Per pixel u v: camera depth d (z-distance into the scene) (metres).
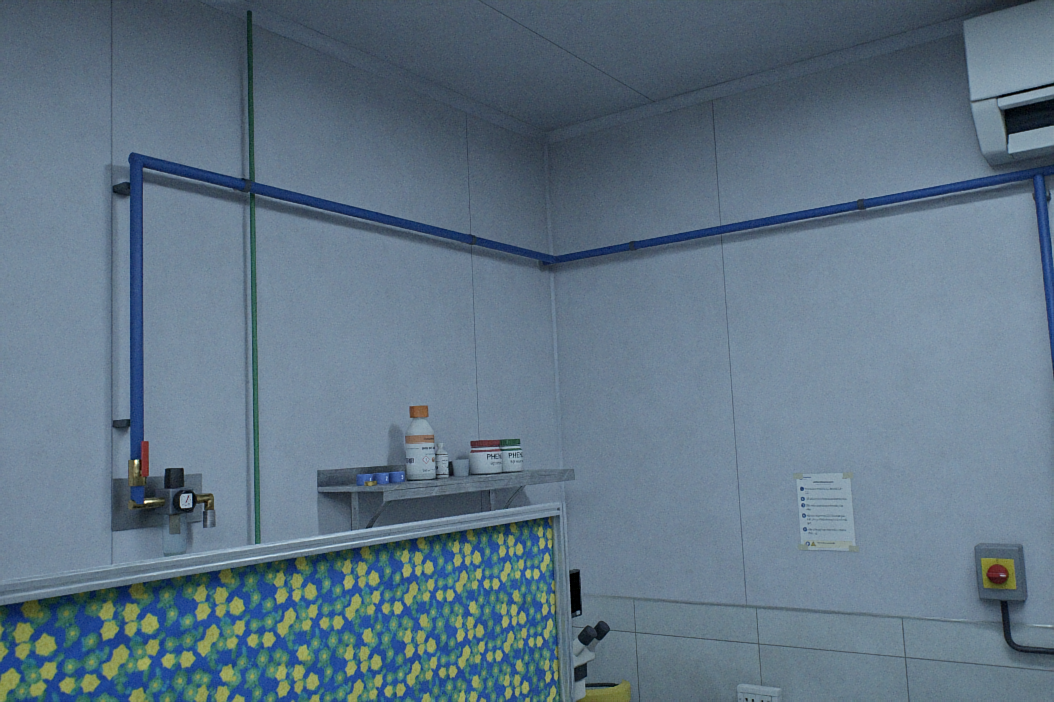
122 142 1.884
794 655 2.583
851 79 2.584
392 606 1.288
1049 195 2.246
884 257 2.505
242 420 2.058
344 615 1.217
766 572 2.646
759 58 2.609
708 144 2.827
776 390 2.659
